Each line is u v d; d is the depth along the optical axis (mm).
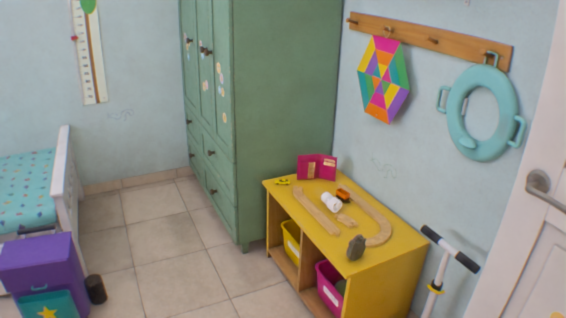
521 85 977
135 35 2235
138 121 2467
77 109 2250
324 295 1616
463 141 1136
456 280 1324
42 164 2007
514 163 1042
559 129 719
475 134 1160
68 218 1610
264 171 1834
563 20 659
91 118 2314
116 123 2403
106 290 1735
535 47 912
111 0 2085
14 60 1958
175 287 1789
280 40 1592
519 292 878
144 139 2536
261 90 1650
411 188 1484
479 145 1116
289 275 1804
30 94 2078
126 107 2392
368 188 1751
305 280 1696
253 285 1827
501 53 999
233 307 1694
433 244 1415
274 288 1813
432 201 1388
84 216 2277
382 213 1580
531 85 948
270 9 1514
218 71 1714
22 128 2129
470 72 1091
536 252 823
